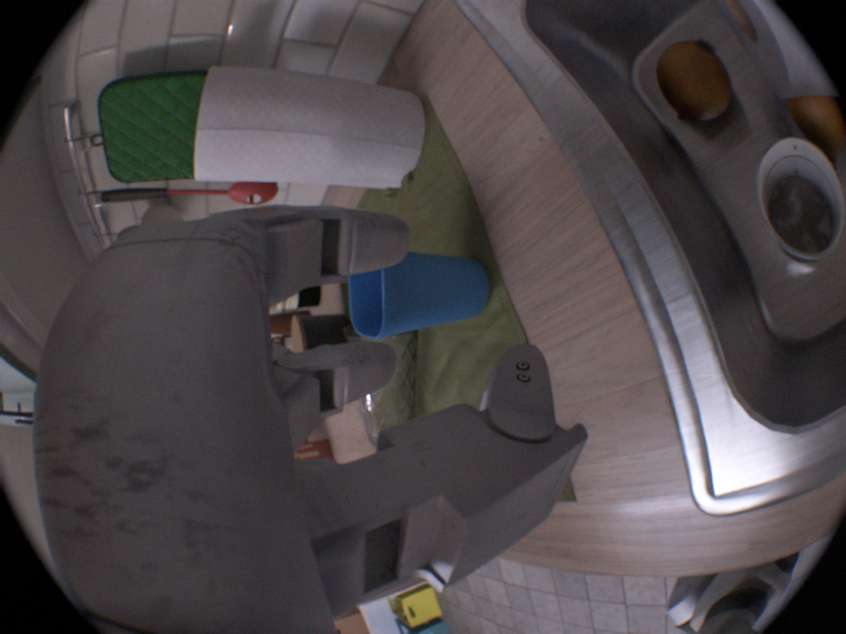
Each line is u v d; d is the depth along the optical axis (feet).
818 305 0.539
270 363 0.182
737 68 0.608
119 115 0.880
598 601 3.535
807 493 0.265
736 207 0.757
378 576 0.172
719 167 0.781
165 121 1.043
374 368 0.494
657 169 0.648
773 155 0.459
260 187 1.618
